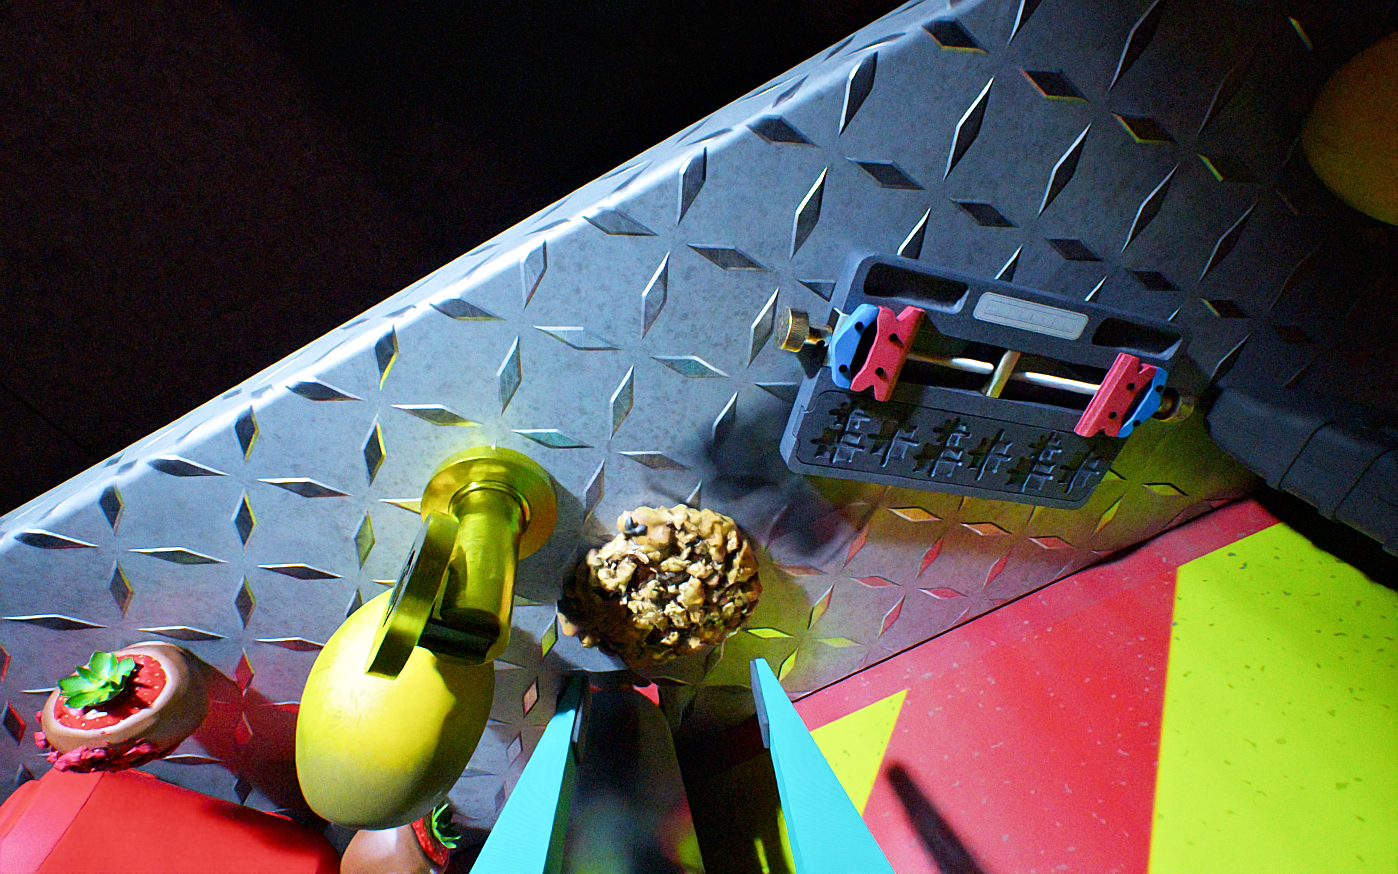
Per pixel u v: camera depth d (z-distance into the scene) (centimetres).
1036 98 20.7
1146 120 21.6
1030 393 26.8
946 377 25.7
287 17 59.7
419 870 29.6
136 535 23.6
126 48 59.2
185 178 64.9
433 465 24.1
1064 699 28.9
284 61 61.3
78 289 68.6
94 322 70.5
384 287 73.4
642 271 21.6
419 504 24.8
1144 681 28.0
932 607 32.8
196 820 27.8
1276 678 26.0
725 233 21.4
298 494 23.8
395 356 21.7
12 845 23.6
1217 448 30.2
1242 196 23.7
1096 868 24.0
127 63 59.7
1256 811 23.3
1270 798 23.4
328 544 25.1
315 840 31.2
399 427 23.1
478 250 24.5
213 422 22.2
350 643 22.1
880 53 19.4
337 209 68.5
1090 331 24.0
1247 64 21.2
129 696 23.7
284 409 22.1
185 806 28.0
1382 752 23.0
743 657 32.4
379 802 20.7
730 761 34.2
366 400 22.4
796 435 24.4
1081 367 26.5
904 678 33.1
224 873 27.2
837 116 20.0
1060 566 32.7
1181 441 29.6
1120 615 30.6
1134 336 24.8
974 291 22.4
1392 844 21.2
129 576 24.4
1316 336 27.6
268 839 29.4
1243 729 25.2
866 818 28.9
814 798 16.6
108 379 73.8
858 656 33.8
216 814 28.7
